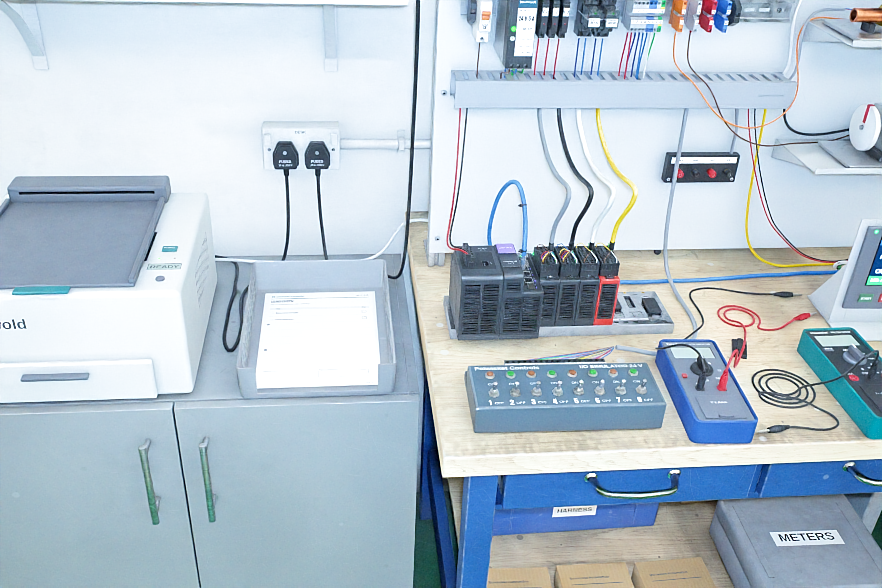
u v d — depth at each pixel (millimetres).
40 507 1475
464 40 1390
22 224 1459
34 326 1318
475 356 1371
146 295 1310
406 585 1669
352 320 1615
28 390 1363
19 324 1313
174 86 1622
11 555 1526
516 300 1357
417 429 1466
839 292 1456
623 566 1670
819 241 1659
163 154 1690
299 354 1518
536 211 1565
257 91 1643
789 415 1275
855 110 1461
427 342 1399
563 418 1208
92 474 1448
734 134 1511
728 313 1508
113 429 1403
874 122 1409
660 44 1425
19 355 1342
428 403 1957
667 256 1576
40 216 1486
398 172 1758
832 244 1665
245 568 1601
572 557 1748
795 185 1589
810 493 1361
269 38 1594
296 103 1662
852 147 1487
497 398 1206
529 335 1381
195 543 1555
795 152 1482
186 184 1727
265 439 1445
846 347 1364
